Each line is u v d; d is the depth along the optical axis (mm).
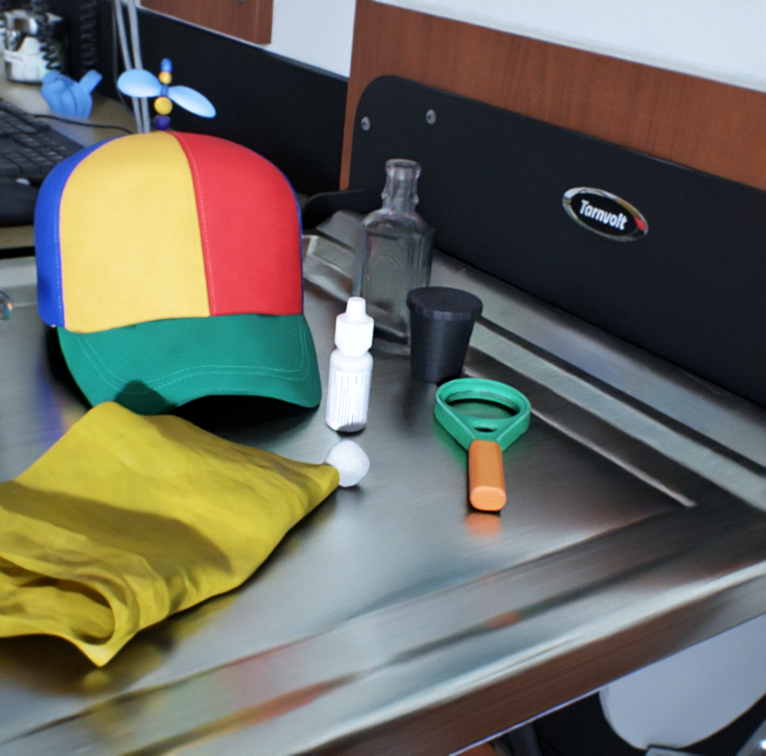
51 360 717
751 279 716
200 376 639
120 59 1510
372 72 1027
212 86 1307
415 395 722
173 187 679
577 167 826
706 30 758
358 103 1042
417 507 590
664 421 696
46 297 698
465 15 946
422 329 728
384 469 626
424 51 961
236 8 1229
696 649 588
